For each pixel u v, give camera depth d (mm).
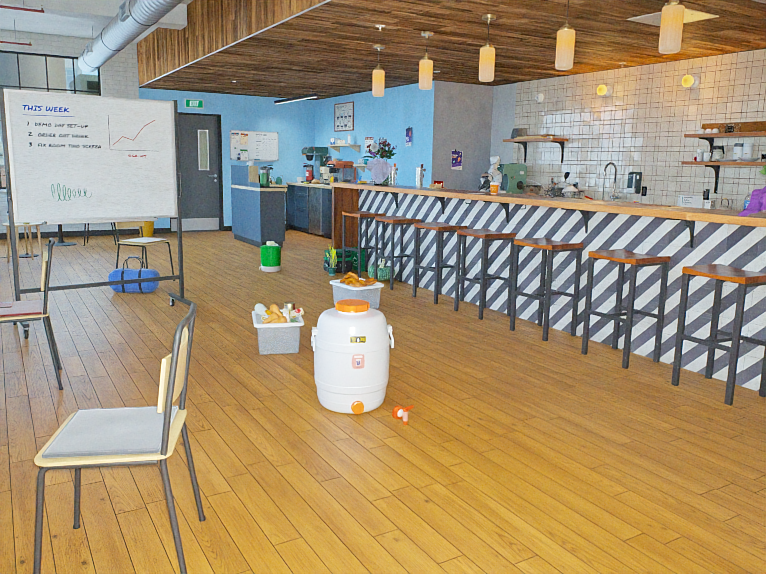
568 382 4127
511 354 4711
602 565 2242
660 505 2648
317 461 2974
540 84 9108
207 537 2361
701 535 2437
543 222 5499
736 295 4100
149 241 6948
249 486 2734
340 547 2316
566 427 3417
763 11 4963
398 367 4360
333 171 11532
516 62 7678
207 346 4759
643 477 2883
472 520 2508
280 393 3831
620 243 4834
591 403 3770
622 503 2657
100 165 5202
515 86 9551
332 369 3465
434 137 9570
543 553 2304
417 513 2550
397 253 7550
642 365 4512
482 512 2567
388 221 6940
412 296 6653
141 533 2378
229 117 12079
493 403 3739
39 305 3891
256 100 12283
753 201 3761
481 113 9930
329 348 3458
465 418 3511
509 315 5889
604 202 4852
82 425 2169
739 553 2328
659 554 2312
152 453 2007
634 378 4231
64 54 10563
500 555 2287
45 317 3734
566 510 2595
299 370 4257
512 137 9397
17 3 7285
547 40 6304
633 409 3690
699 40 6130
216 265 8376
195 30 8005
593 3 4828
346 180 10829
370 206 8012
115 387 3877
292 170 12878
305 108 12803
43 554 2241
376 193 7863
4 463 2895
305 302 6299
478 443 3200
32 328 5156
